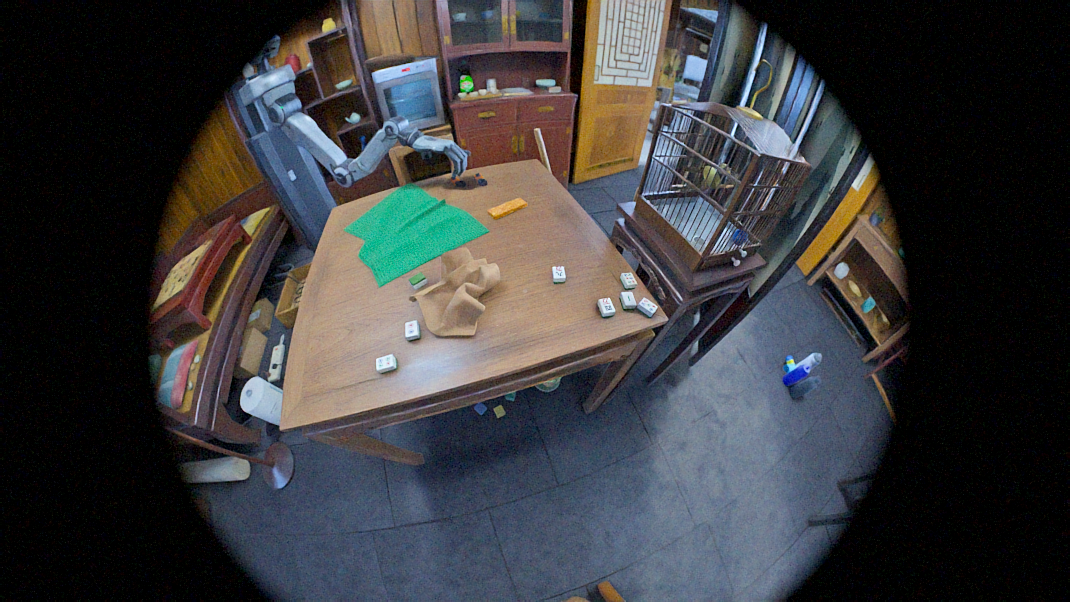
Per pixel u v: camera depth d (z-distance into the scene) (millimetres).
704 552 758
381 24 985
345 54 1065
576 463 1029
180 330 875
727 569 689
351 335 510
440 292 533
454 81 1506
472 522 893
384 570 744
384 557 777
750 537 752
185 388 675
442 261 559
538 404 1182
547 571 779
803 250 564
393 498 929
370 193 1763
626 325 518
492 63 1468
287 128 639
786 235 658
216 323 903
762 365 1245
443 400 501
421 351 489
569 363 546
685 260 507
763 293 753
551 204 770
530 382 551
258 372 1234
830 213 438
